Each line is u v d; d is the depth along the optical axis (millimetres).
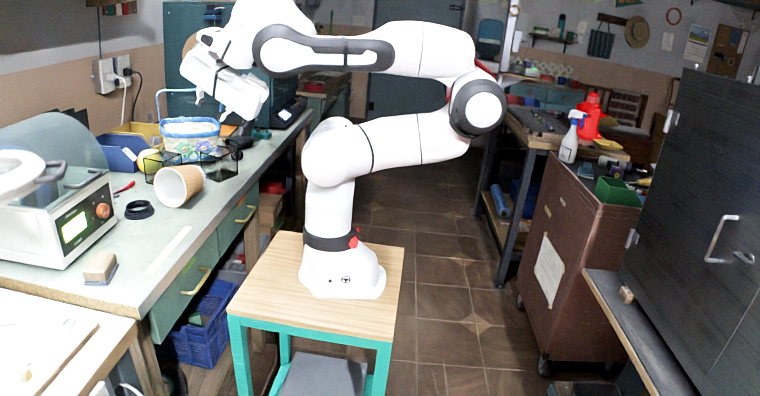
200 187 1064
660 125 4331
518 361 1744
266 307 934
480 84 763
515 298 2167
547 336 1567
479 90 759
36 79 1009
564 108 4271
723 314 699
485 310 2060
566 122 2421
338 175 831
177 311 854
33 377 455
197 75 862
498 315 2030
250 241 1455
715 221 757
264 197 2112
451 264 2426
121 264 773
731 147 724
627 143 4326
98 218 823
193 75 863
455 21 4434
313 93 2650
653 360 858
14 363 468
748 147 677
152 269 772
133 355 743
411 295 2130
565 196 1570
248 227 1432
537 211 1870
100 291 691
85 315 590
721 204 743
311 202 947
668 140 949
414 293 2147
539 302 1707
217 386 1210
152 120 1678
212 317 1252
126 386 596
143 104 1591
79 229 758
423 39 770
